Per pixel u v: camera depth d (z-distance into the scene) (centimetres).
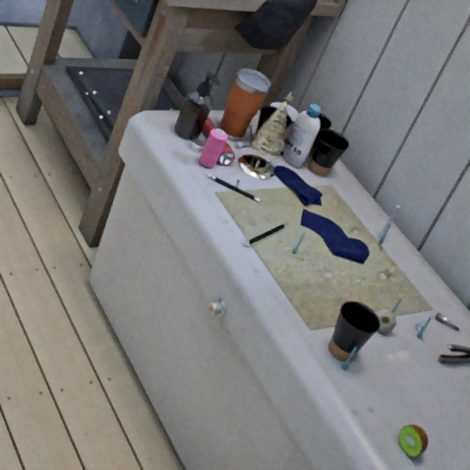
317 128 248.2
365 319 200.1
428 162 250.6
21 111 331.5
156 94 266.0
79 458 229.6
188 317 231.5
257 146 254.4
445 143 245.9
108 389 248.6
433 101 249.4
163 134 245.8
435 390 201.2
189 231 226.0
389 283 225.9
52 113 312.9
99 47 366.0
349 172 262.4
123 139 252.3
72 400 241.9
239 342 209.6
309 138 249.1
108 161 280.7
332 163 252.7
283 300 208.4
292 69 296.1
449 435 191.7
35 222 291.7
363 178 270.2
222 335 219.6
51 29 312.7
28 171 310.5
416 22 254.4
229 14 265.5
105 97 311.6
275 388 199.3
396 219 259.7
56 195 305.4
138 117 249.8
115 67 332.4
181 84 347.1
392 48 261.5
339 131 278.5
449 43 245.2
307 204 241.4
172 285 237.4
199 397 227.9
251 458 210.9
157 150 240.5
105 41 362.3
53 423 234.4
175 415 236.9
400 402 194.7
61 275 276.9
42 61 318.2
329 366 196.4
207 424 225.2
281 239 225.8
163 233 240.6
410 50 256.1
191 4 248.8
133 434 239.7
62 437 231.9
